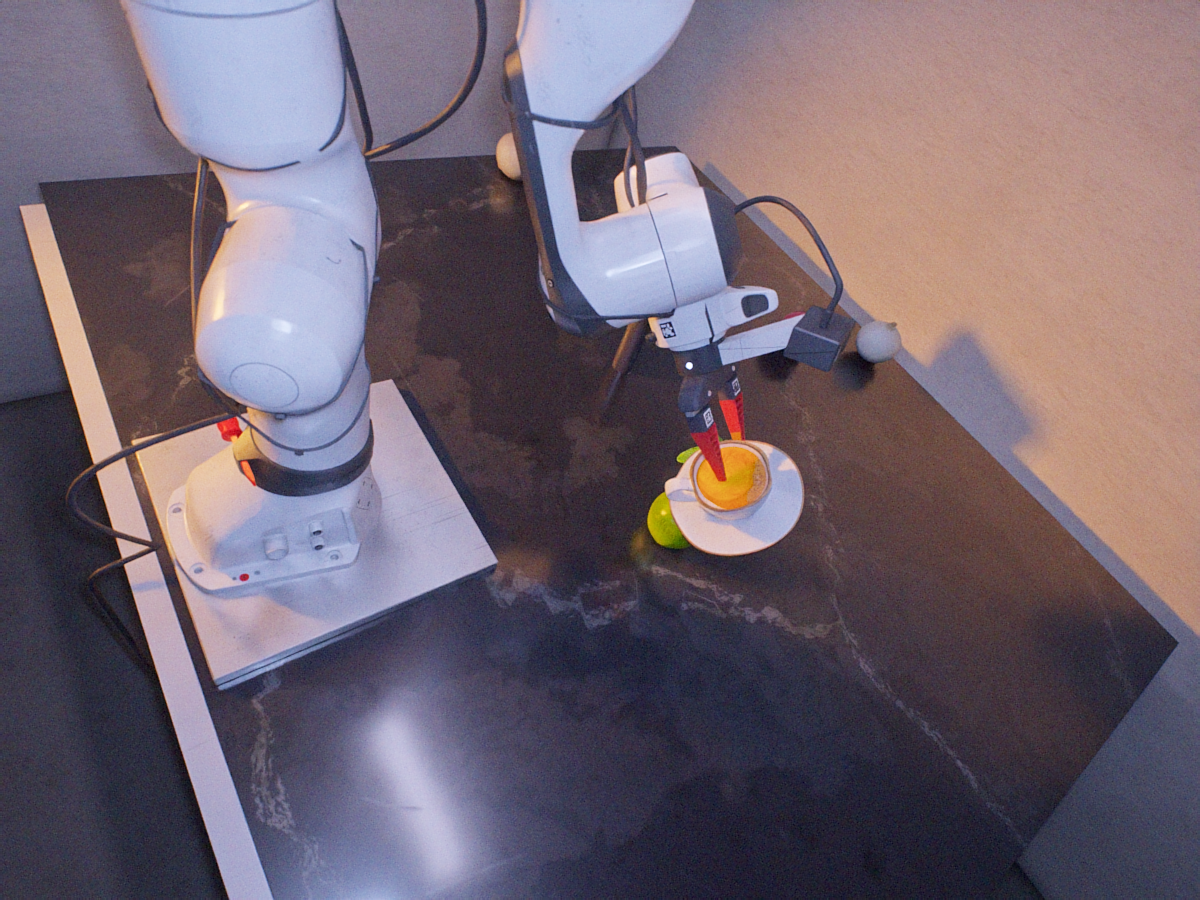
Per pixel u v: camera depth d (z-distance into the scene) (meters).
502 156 1.264
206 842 1.194
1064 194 1.122
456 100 0.464
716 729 0.752
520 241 1.204
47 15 1.087
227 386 0.435
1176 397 1.083
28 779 1.172
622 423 1.001
